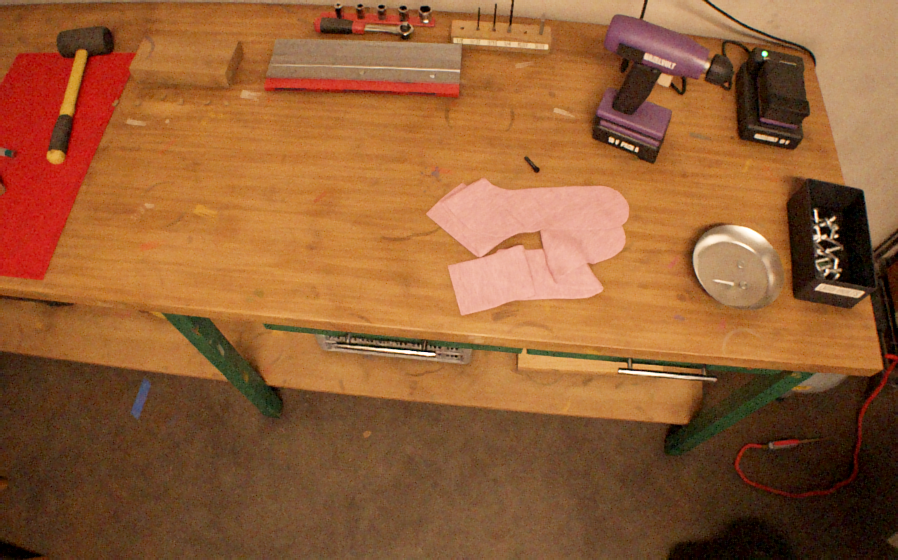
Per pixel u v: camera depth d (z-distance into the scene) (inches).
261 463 68.30
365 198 41.02
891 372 72.57
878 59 47.20
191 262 39.00
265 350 65.69
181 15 48.95
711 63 34.66
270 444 69.22
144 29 48.33
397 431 69.96
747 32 47.11
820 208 40.18
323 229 40.01
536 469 68.13
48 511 65.44
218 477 67.56
